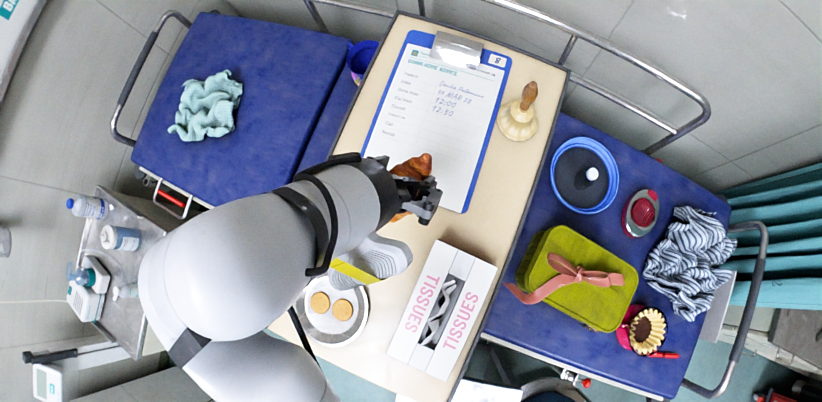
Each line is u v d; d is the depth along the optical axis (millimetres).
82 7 645
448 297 587
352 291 676
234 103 899
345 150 705
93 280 854
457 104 688
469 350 651
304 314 678
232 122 913
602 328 663
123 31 851
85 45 726
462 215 674
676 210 782
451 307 625
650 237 804
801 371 1254
